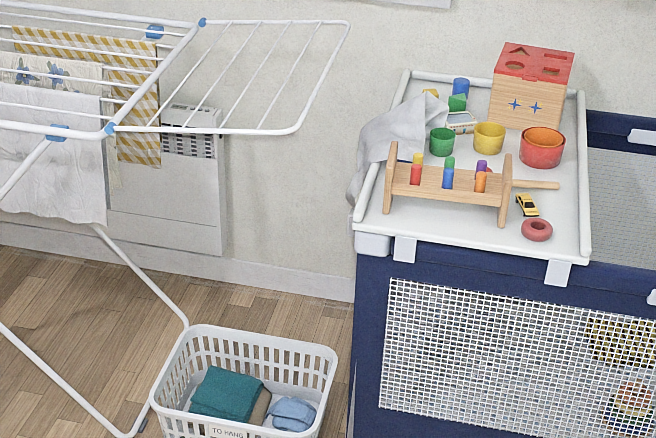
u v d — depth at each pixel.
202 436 2.061
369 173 1.749
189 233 2.509
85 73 1.833
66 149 1.781
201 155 2.422
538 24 2.047
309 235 2.537
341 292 2.614
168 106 2.356
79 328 2.505
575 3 2.002
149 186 2.446
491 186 1.648
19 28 1.971
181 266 2.695
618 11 1.991
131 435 2.162
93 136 1.597
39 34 1.967
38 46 1.983
